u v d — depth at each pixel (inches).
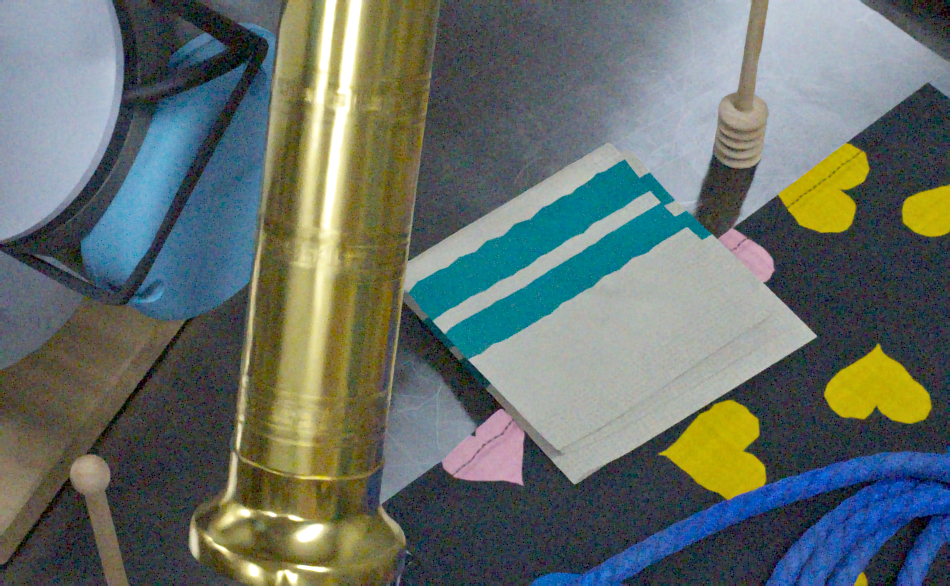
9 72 21.21
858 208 33.17
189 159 23.08
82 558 29.08
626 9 36.02
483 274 31.95
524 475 29.94
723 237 32.77
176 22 23.64
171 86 22.36
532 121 34.34
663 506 29.65
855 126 34.35
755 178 33.60
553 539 29.29
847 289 32.13
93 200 22.70
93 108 22.02
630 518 29.52
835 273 32.33
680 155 33.90
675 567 29.02
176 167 22.95
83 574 28.91
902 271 32.37
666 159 33.84
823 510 29.62
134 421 30.55
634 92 34.77
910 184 33.50
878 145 34.03
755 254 32.56
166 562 29.06
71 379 30.13
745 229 32.87
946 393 30.91
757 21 31.55
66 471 29.70
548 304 31.74
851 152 33.92
